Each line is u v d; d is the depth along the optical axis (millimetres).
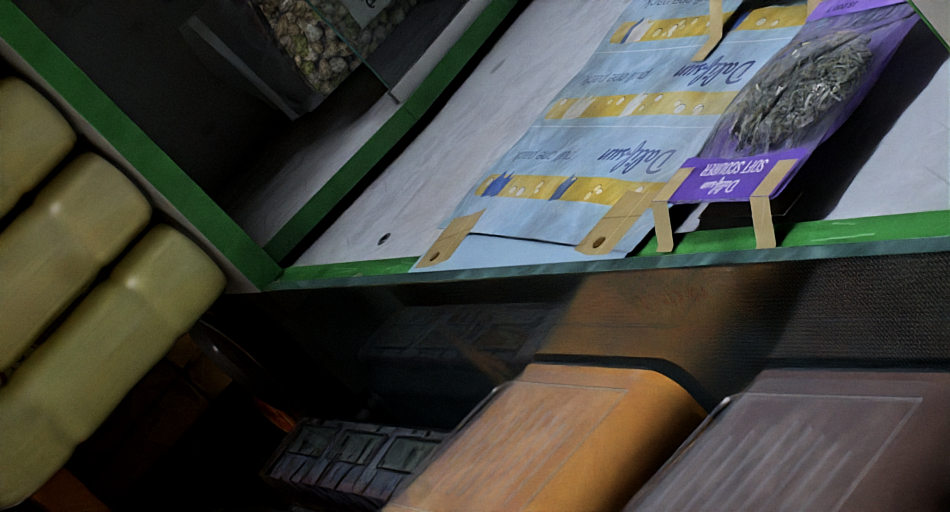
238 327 1565
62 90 1370
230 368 1639
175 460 1814
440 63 1532
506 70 1475
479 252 1129
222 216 1419
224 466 1837
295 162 1628
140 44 1750
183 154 1758
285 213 1500
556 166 1141
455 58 1541
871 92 924
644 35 1222
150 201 1437
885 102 902
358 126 1561
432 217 1299
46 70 1366
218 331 1537
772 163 866
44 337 1465
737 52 1075
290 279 1409
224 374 1686
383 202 1426
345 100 1685
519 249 1081
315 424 1458
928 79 887
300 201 1496
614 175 1053
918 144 840
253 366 1596
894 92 904
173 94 1760
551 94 1329
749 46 1068
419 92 1515
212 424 1836
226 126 1782
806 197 881
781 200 875
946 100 855
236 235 1423
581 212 1047
